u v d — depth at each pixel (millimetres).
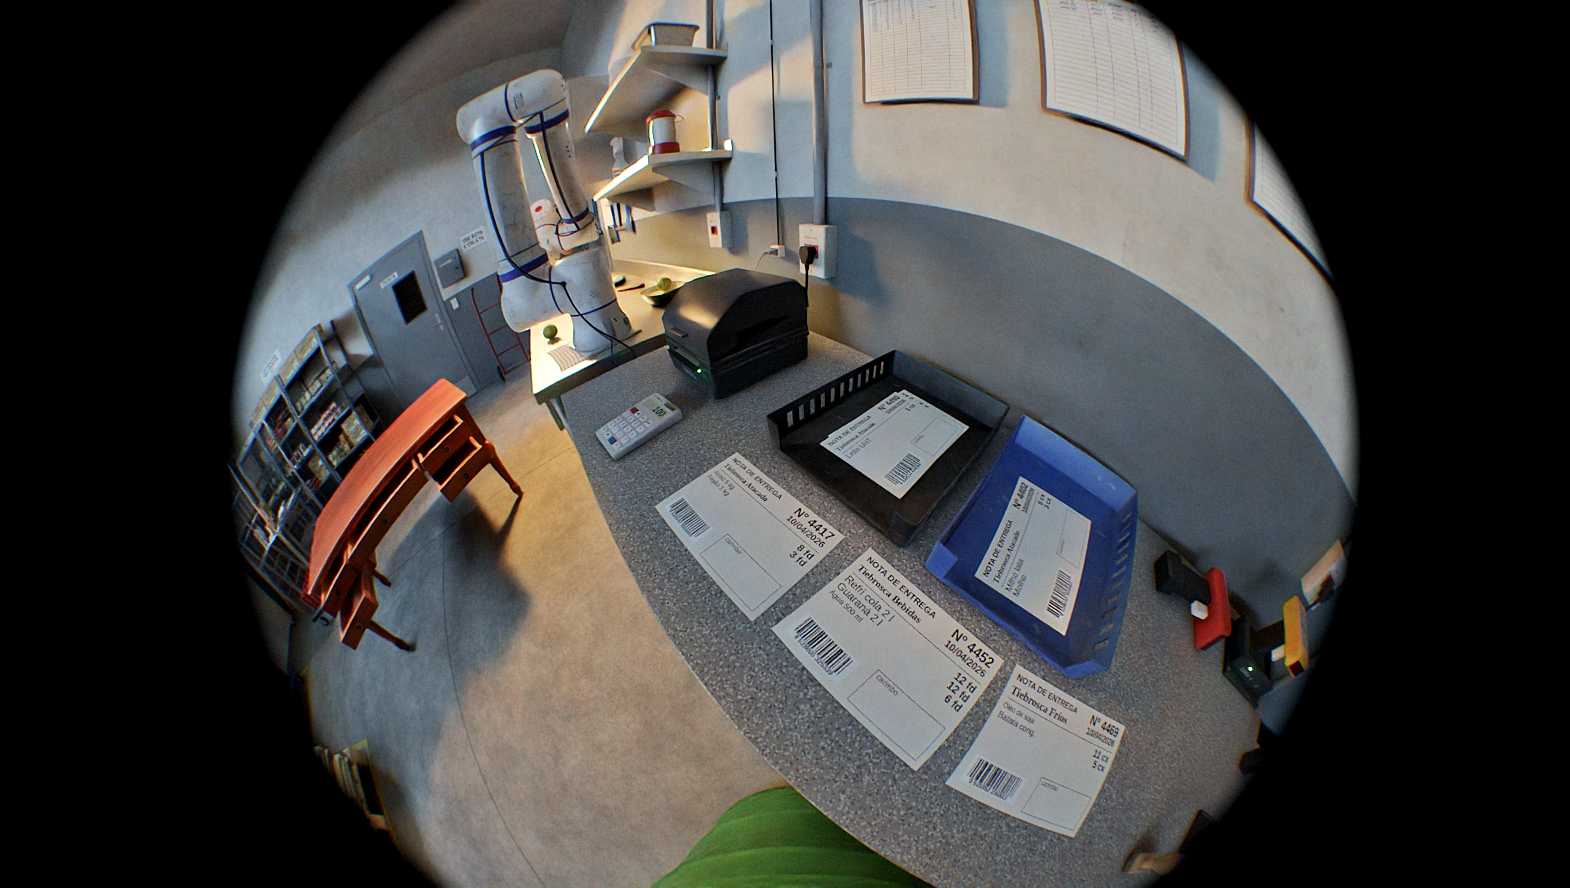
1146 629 212
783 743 211
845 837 299
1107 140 137
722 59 418
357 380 1150
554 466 1720
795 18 247
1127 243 213
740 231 824
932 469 445
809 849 243
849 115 393
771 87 433
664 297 1024
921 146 357
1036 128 206
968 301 479
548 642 953
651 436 511
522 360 2847
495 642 885
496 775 424
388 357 1472
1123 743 119
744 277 572
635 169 591
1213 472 203
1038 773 141
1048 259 329
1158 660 172
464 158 1058
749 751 749
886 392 589
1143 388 289
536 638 953
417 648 681
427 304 1664
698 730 794
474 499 1493
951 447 478
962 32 136
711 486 436
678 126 710
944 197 395
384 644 566
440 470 974
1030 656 242
